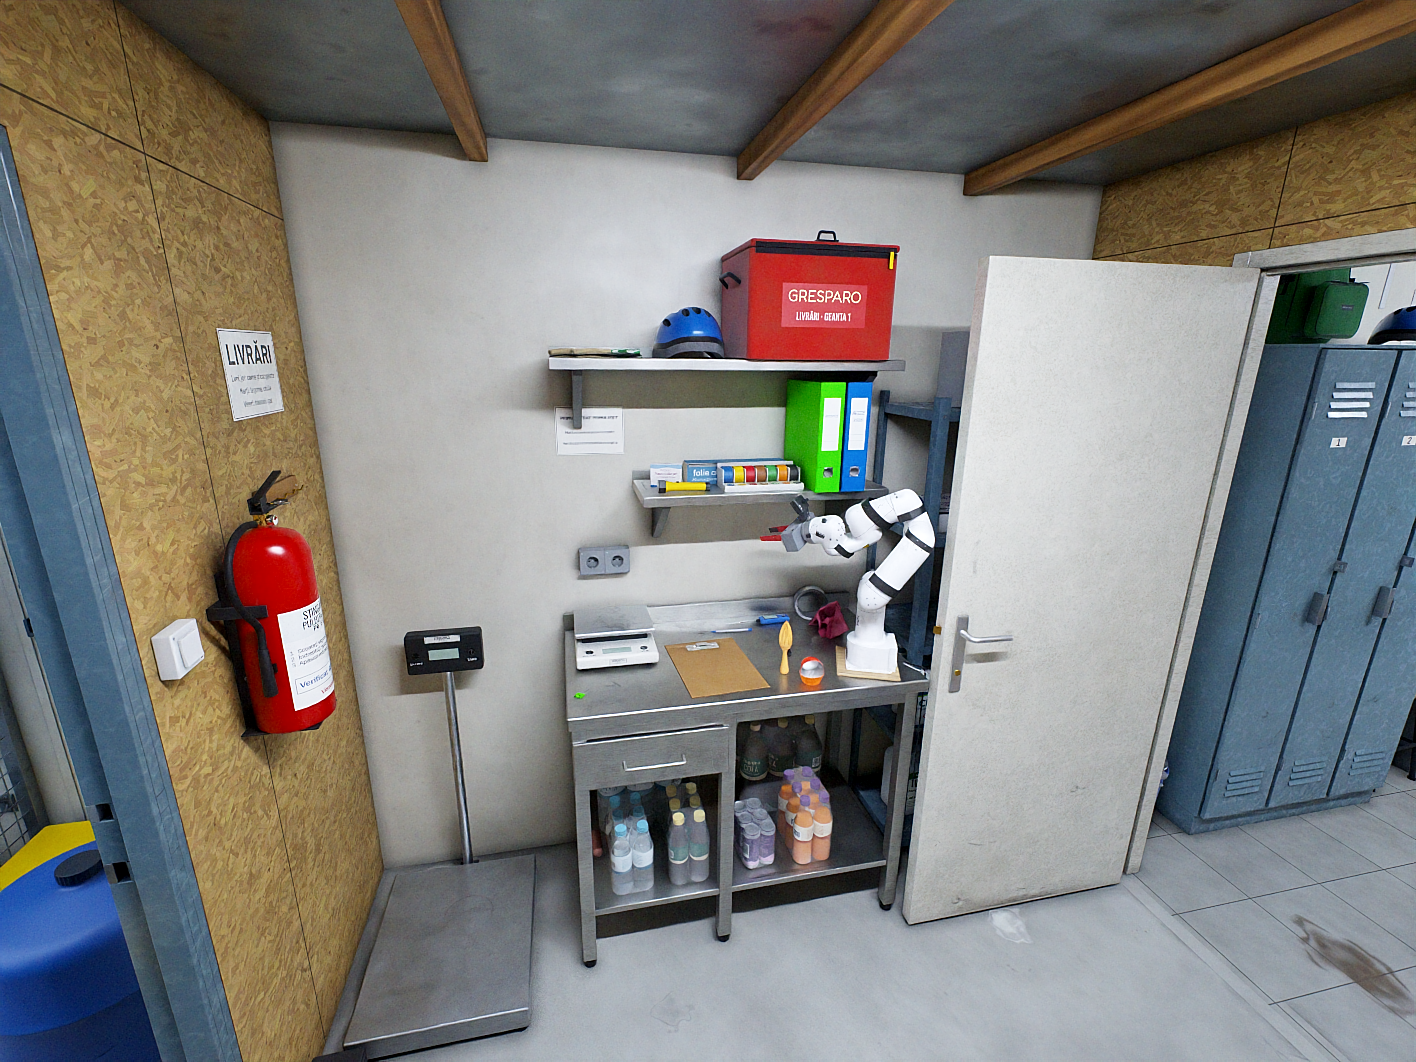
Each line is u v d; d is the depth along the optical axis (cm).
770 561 221.7
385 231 170.8
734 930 199.0
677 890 189.3
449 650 191.9
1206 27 110.1
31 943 124.8
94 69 98.6
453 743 201.3
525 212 176.8
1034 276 151.0
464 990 170.8
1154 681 195.0
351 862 190.3
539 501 198.8
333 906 175.2
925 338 212.2
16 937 125.8
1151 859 228.8
